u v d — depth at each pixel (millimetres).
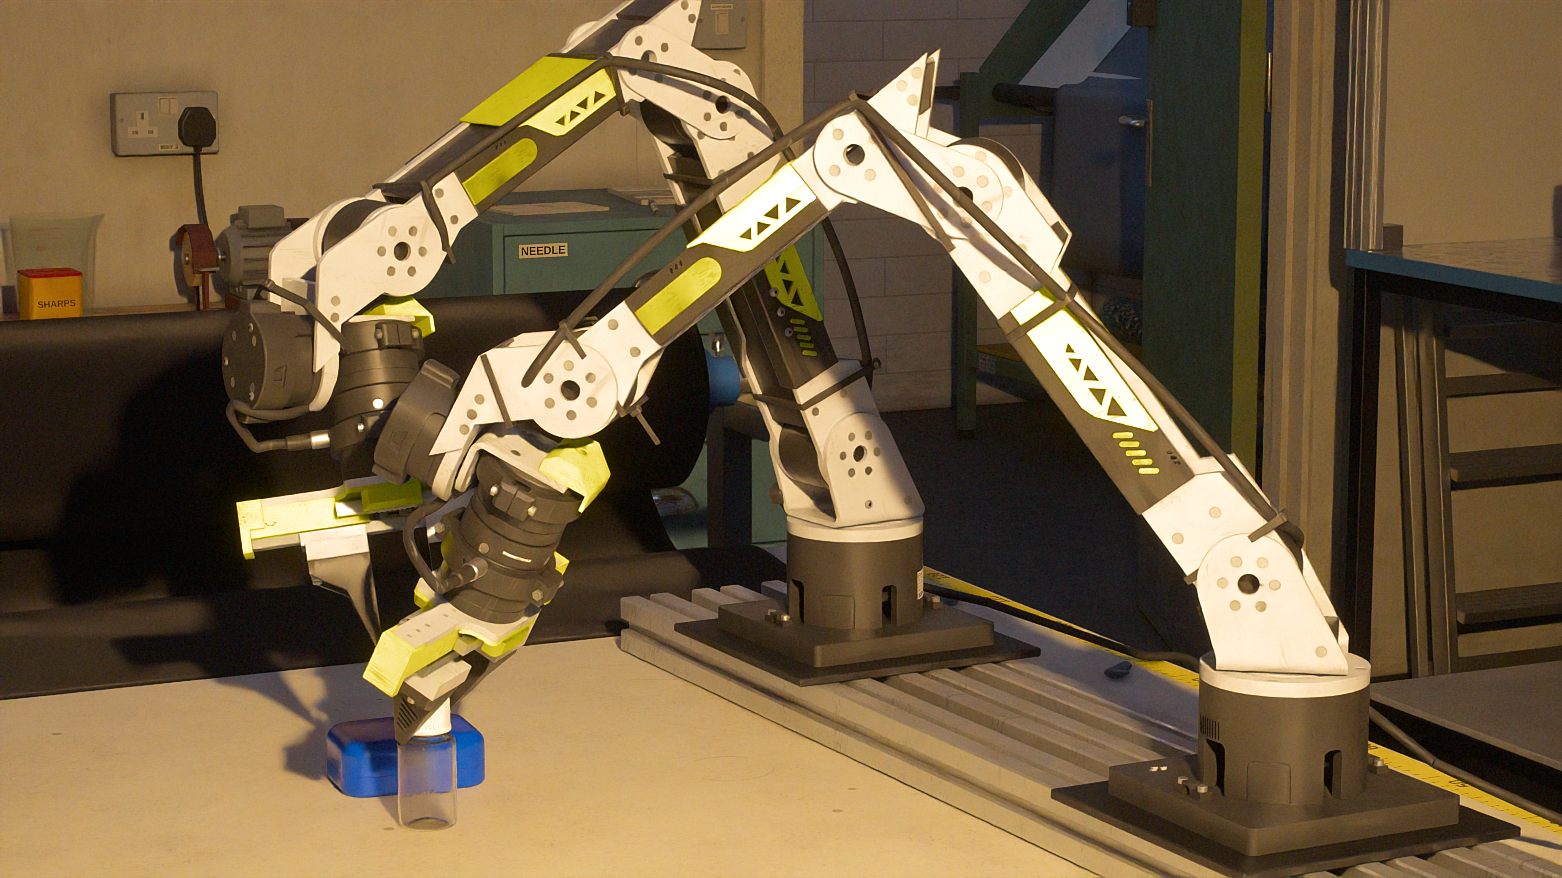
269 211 4456
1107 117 7978
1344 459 5530
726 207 2092
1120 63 8168
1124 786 1823
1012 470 8206
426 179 1962
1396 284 4833
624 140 4876
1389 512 5587
